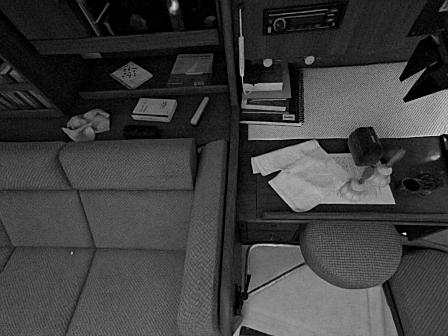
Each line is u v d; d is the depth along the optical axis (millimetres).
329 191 762
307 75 1085
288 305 1184
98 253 1061
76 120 967
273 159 841
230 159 803
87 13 798
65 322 937
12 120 1074
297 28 705
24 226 1046
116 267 1009
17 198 1009
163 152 817
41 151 881
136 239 1004
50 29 816
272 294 1207
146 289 952
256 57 803
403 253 987
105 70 1218
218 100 1003
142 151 829
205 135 905
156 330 871
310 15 672
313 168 814
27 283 1018
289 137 903
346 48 759
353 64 1090
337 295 1138
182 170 811
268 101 950
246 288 952
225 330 581
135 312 912
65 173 917
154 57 1235
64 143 918
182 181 836
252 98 959
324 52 774
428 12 664
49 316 941
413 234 951
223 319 574
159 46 840
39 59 929
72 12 762
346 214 699
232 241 656
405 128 868
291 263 1200
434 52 552
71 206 991
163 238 987
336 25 694
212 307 597
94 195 966
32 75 899
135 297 940
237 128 878
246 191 803
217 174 793
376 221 703
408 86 978
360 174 789
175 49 1201
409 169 781
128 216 969
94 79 1185
